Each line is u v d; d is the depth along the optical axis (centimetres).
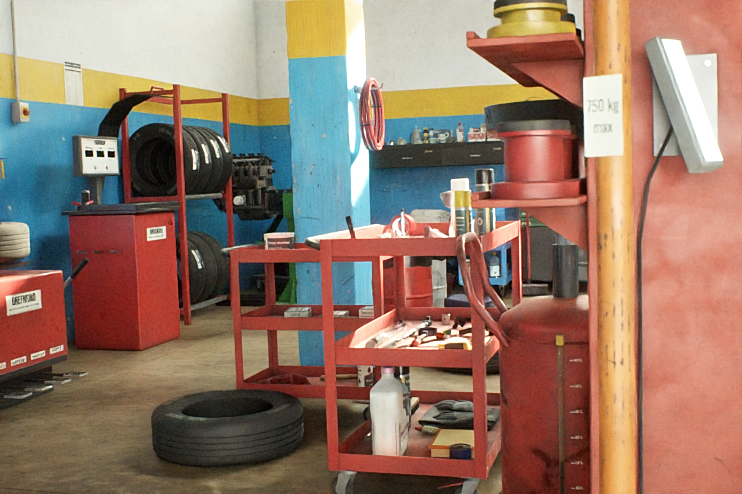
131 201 692.8
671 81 142.5
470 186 899.5
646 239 154.7
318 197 445.9
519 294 360.1
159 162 734.7
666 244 153.9
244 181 767.7
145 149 708.6
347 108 438.3
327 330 290.8
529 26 139.4
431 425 339.6
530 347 224.2
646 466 157.9
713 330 153.0
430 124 905.1
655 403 156.6
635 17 152.2
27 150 593.3
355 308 426.2
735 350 152.3
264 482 320.5
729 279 151.6
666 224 153.6
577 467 222.2
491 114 226.5
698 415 154.8
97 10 671.0
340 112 439.4
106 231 584.4
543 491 225.2
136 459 352.1
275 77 944.9
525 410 226.6
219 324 687.9
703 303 153.1
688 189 152.2
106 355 574.5
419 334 337.1
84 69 655.1
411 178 914.9
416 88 905.9
